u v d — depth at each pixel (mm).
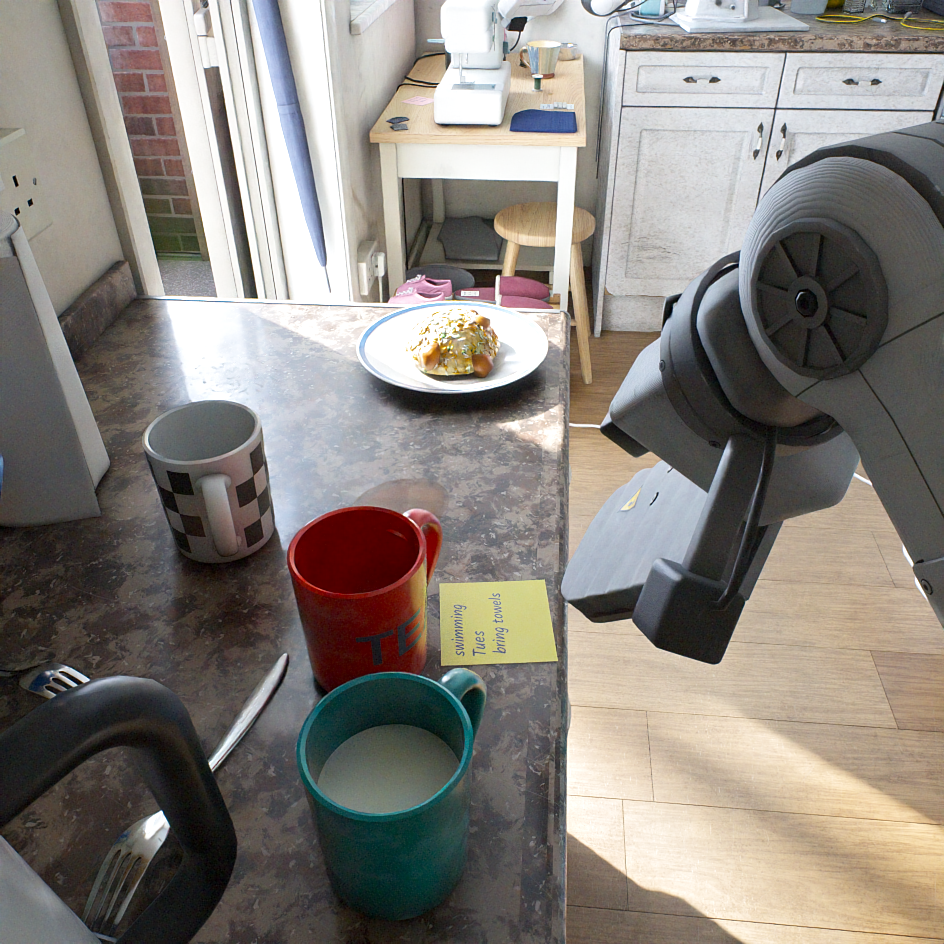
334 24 1805
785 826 1442
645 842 1422
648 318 2841
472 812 474
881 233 194
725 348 254
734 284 256
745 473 271
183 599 608
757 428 270
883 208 193
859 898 1344
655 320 2842
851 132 2395
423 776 425
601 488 2190
